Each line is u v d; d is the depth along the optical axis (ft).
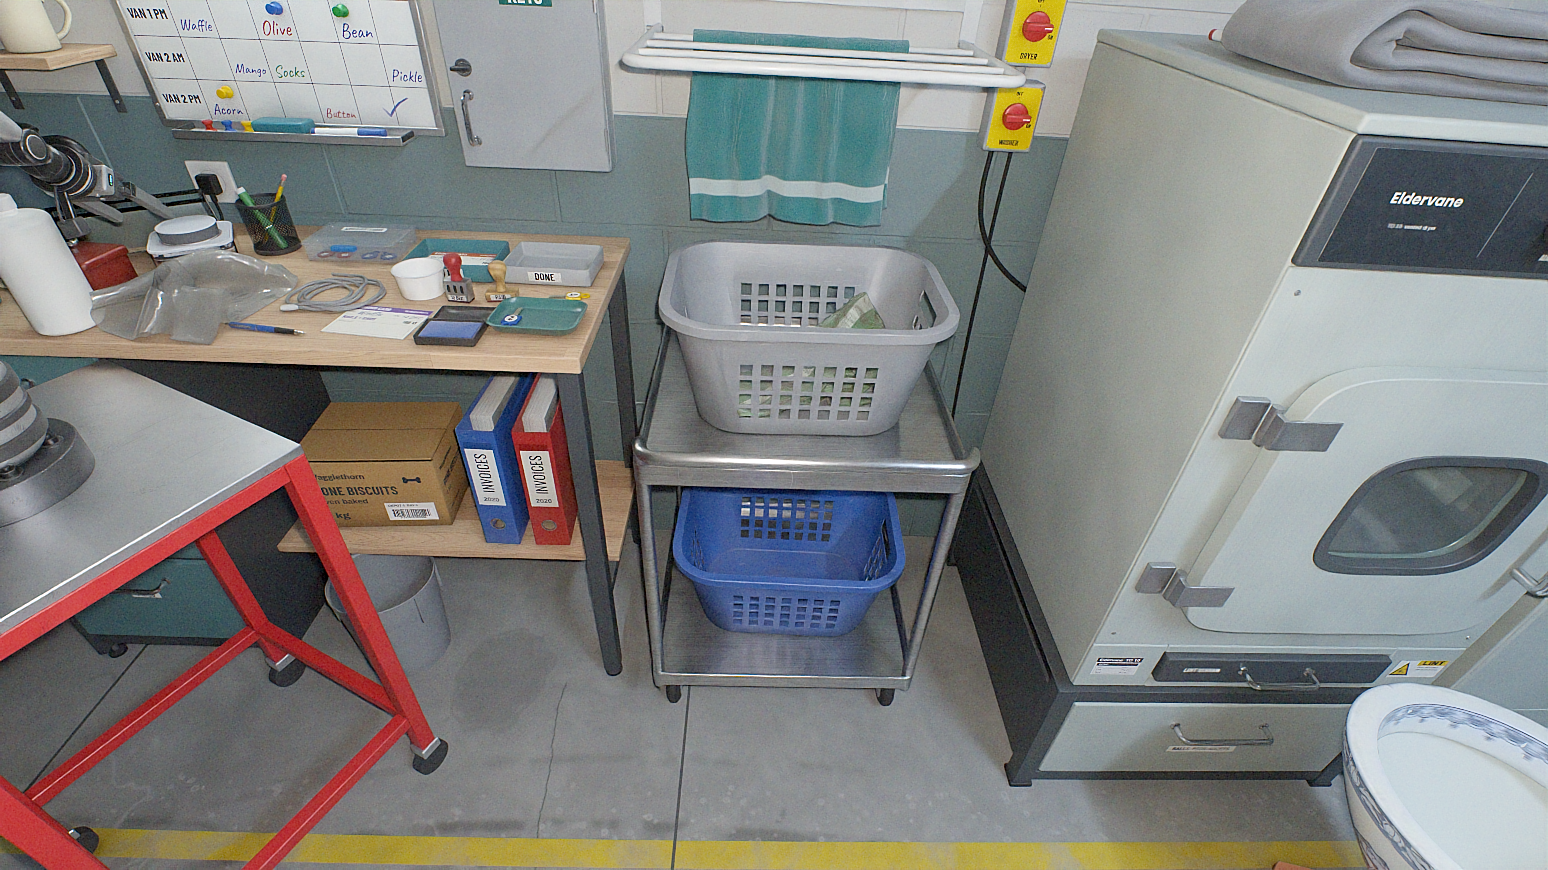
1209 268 2.927
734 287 4.448
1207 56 3.124
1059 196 4.400
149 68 4.159
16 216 3.203
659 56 3.064
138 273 4.070
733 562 5.644
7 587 2.362
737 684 4.796
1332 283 2.526
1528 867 3.368
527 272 4.138
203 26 4.033
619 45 4.178
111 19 4.040
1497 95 2.531
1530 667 4.018
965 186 4.712
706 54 3.303
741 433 4.012
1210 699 4.198
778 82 3.911
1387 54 2.506
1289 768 4.717
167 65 4.151
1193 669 3.896
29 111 4.331
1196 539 3.322
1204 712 4.272
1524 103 2.567
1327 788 4.852
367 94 4.272
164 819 4.311
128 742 4.691
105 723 4.789
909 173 4.656
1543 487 2.961
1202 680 3.962
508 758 4.758
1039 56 4.085
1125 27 4.148
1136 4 4.075
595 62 4.003
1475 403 2.699
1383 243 2.412
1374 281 2.523
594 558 4.543
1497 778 3.463
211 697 4.995
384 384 5.603
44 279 3.303
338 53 4.133
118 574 2.549
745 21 4.111
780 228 4.872
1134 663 3.915
